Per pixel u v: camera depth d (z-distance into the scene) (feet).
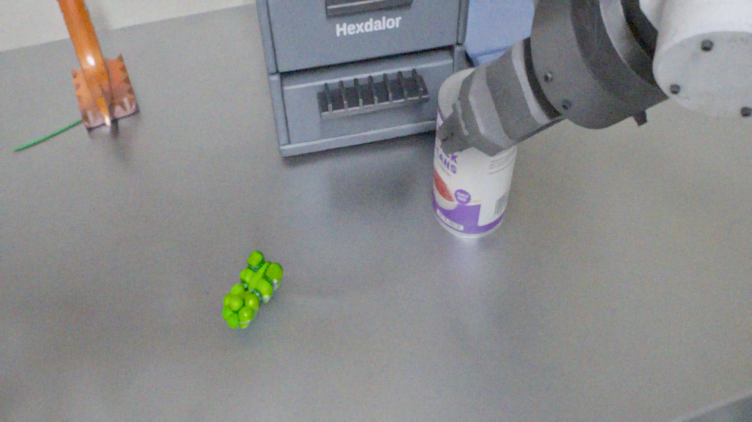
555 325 1.693
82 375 1.608
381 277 1.790
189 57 2.429
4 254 1.847
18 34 2.605
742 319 1.702
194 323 1.701
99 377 1.604
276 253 1.845
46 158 2.092
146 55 2.437
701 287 1.767
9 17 2.550
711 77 0.887
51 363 1.629
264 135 2.158
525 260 1.827
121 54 2.356
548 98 1.244
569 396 1.569
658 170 2.048
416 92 1.904
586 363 1.624
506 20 2.509
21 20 2.573
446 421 1.529
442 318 1.707
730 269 1.804
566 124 2.187
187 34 2.522
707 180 2.020
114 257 1.839
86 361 1.632
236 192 1.995
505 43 2.406
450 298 1.746
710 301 1.738
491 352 1.644
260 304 1.737
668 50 0.871
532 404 1.556
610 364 1.622
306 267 1.813
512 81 1.325
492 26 2.481
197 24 2.565
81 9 2.090
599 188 2.000
